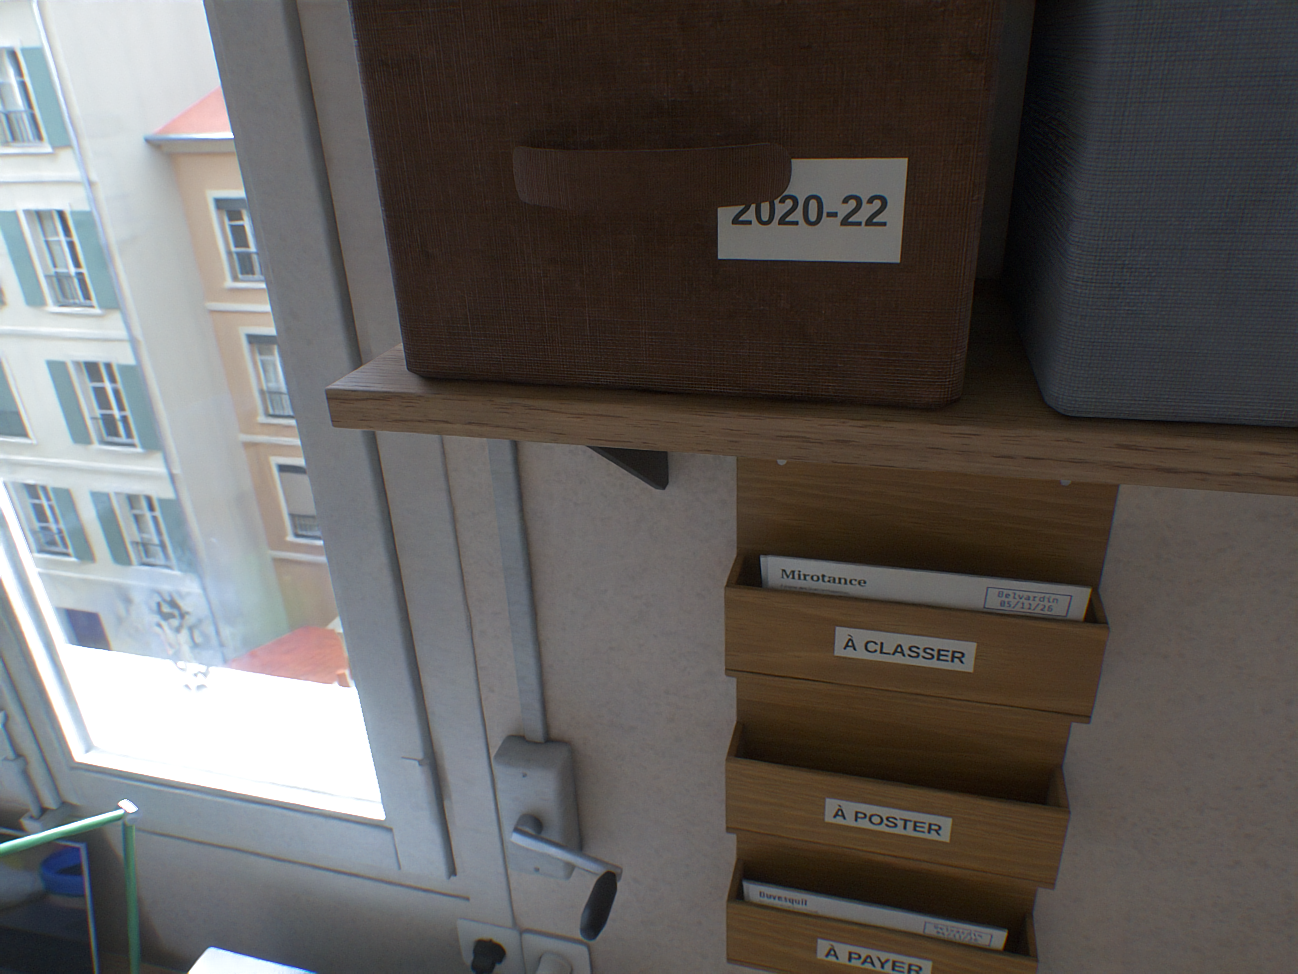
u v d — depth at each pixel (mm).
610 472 747
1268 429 364
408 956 1114
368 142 675
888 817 750
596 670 841
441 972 1110
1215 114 322
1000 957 784
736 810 791
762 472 703
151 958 1278
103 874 1216
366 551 836
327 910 1117
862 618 676
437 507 803
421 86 394
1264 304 344
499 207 408
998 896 822
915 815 742
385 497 821
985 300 556
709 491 731
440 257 427
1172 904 786
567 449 748
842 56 345
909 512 685
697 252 392
